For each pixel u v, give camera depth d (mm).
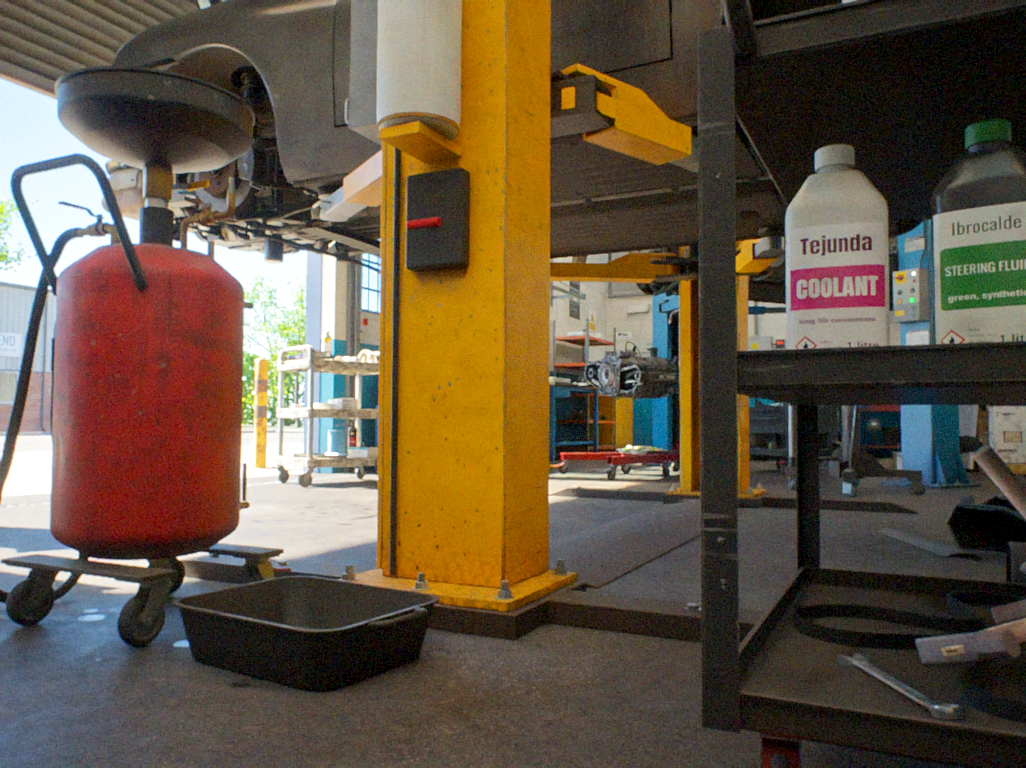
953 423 5659
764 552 2690
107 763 1008
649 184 2969
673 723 1152
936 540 2990
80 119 1654
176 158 1755
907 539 2944
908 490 5259
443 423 1820
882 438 10775
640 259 4245
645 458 6246
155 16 5051
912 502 4448
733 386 795
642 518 3349
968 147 784
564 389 9278
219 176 3135
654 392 6559
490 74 1805
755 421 7227
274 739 1087
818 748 1066
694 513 3559
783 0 2523
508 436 1771
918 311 5543
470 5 1837
